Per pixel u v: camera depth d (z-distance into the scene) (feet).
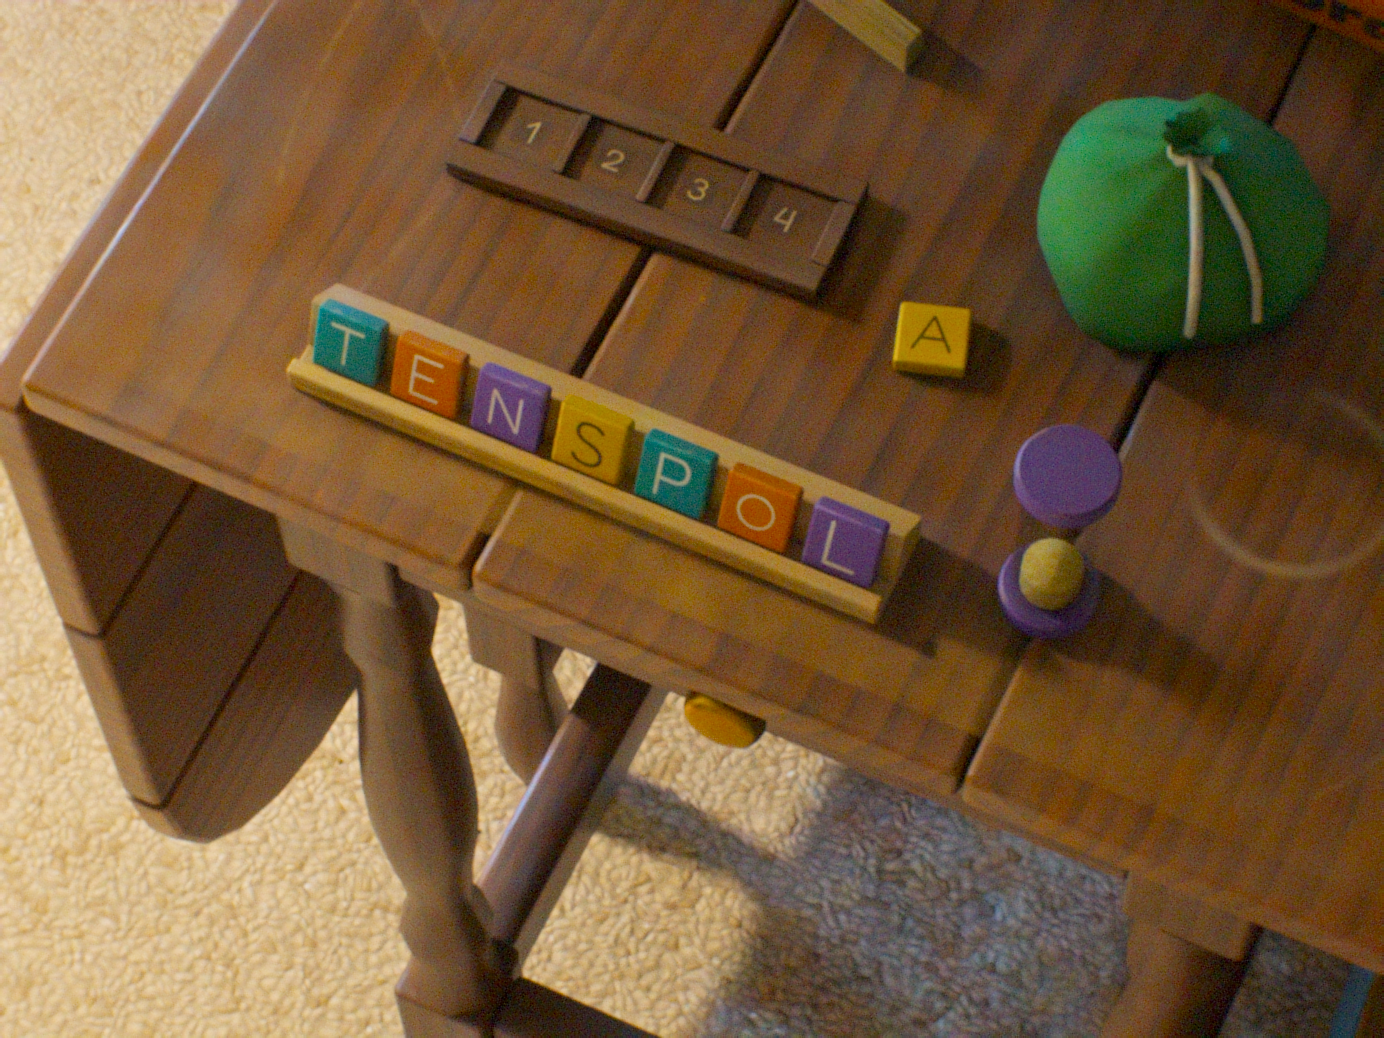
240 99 3.877
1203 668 3.506
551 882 5.557
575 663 6.236
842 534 3.502
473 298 3.739
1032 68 3.880
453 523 3.603
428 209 3.798
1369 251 3.753
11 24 6.975
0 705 6.211
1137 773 3.450
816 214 3.766
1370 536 3.578
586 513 3.607
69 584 4.135
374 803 4.722
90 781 6.134
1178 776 3.447
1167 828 3.420
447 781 4.661
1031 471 3.321
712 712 3.718
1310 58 3.884
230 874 6.042
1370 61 3.881
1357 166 3.809
